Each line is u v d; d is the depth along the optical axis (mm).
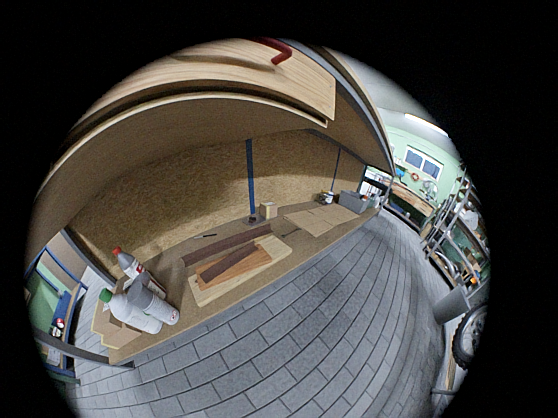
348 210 962
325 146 658
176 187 458
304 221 741
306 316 519
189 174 450
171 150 250
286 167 701
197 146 329
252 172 622
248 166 579
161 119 56
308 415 235
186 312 380
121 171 167
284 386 331
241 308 556
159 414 190
